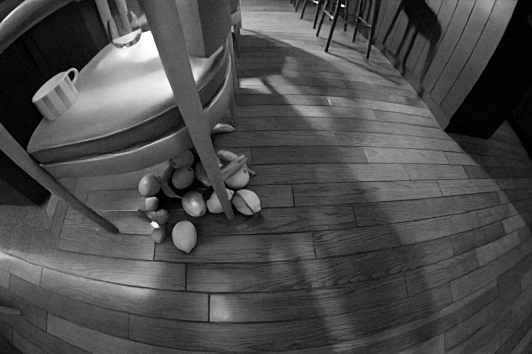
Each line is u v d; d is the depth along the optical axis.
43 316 0.439
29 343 0.357
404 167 0.779
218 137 0.848
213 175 0.437
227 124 0.885
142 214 0.635
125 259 0.592
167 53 0.202
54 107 0.275
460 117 0.806
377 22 1.282
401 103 1.016
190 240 0.573
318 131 0.867
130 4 1.119
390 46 1.225
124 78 0.338
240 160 0.625
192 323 0.507
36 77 0.525
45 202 0.688
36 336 0.386
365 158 0.798
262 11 1.882
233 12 0.723
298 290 0.559
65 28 0.600
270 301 0.544
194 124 0.309
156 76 0.330
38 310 0.445
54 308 0.467
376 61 1.287
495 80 0.532
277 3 2.151
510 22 0.243
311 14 1.881
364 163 0.789
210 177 0.444
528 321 0.308
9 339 0.323
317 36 1.457
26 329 0.385
